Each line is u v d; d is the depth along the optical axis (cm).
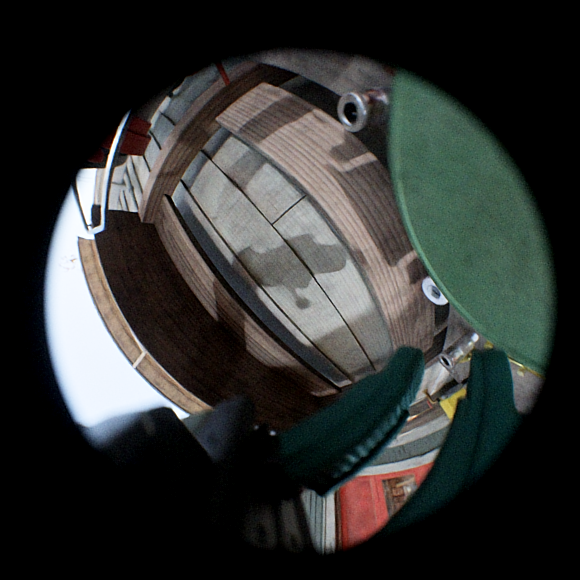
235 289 25.8
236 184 15.6
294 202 17.0
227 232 20.4
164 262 14.4
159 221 12.1
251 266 23.5
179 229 13.4
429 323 17.1
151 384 98.9
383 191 9.5
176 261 16.4
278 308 26.3
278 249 20.9
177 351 11.4
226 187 15.2
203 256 16.3
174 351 10.9
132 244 7.4
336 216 12.2
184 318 15.2
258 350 23.7
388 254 13.3
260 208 18.2
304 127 5.8
